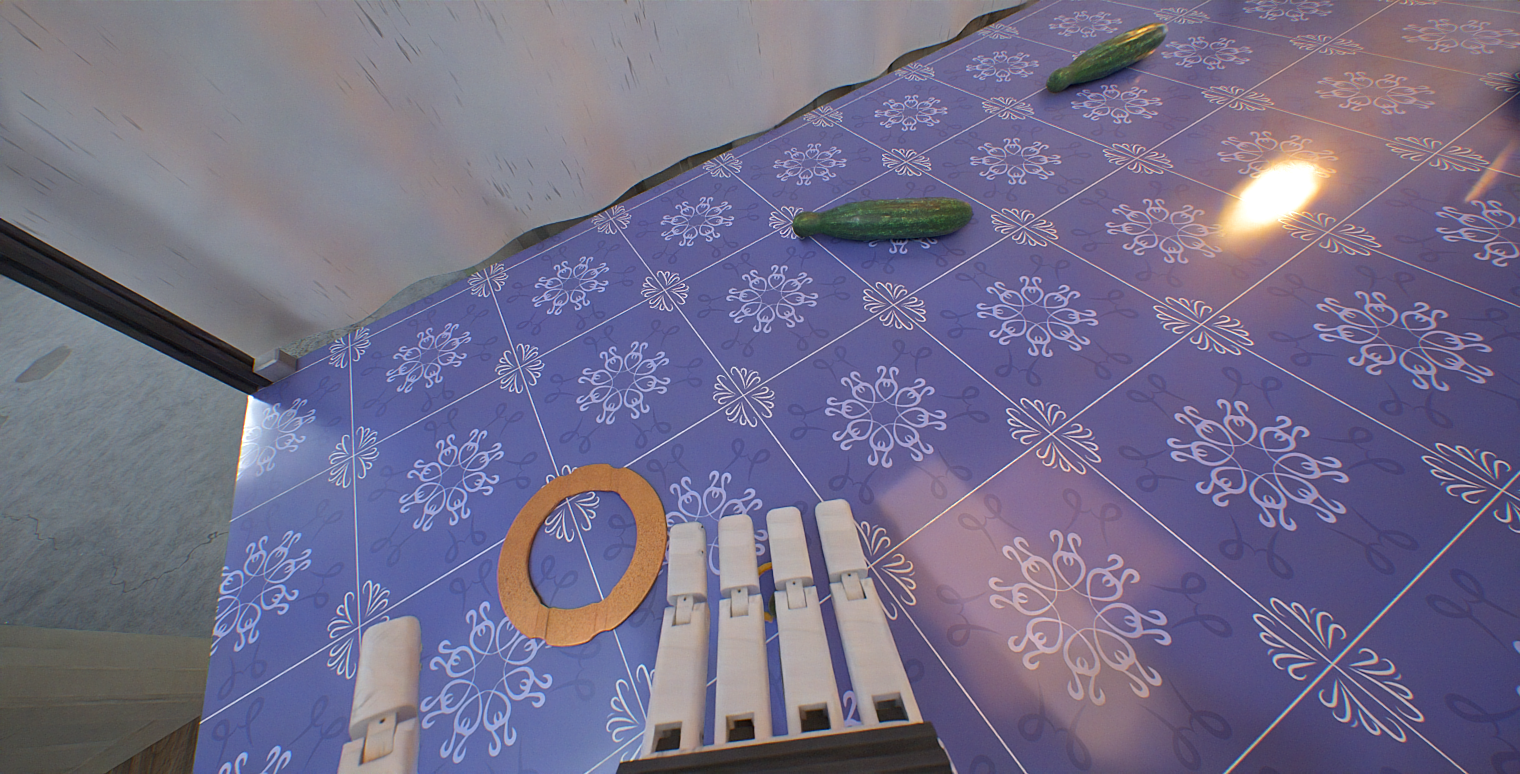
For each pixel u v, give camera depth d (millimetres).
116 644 862
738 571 162
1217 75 411
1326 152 335
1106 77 438
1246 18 458
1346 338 253
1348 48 403
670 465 275
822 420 276
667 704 126
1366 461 217
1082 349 275
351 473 311
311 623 255
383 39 309
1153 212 329
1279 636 186
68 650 798
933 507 237
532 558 256
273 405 362
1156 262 303
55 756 847
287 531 292
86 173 277
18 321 2088
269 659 247
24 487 1456
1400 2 430
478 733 212
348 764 106
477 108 355
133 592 1170
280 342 401
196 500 1311
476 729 213
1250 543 206
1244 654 185
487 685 223
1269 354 255
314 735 222
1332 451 222
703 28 395
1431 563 191
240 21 264
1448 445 215
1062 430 249
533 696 217
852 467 256
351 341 393
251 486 318
